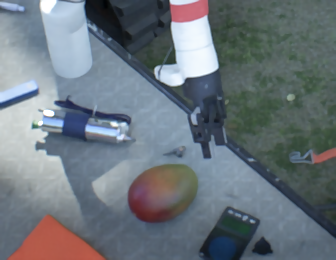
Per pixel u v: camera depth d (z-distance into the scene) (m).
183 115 2.122
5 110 2.131
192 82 1.783
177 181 1.887
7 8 2.341
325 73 3.496
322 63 3.542
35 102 2.147
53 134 2.084
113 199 1.967
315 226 1.923
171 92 2.152
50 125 2.041
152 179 1.884
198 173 2.013
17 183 1.994
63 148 2.058
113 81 2.191
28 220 1.932
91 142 2.069
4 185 1.991
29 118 2.115
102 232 1.912
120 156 2.043
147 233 1.911
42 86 2.180
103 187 1.988
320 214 1.928
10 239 1.901
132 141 2.071
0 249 1.885
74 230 1.915
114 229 1.917
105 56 2.245
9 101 2.141
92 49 2.261
